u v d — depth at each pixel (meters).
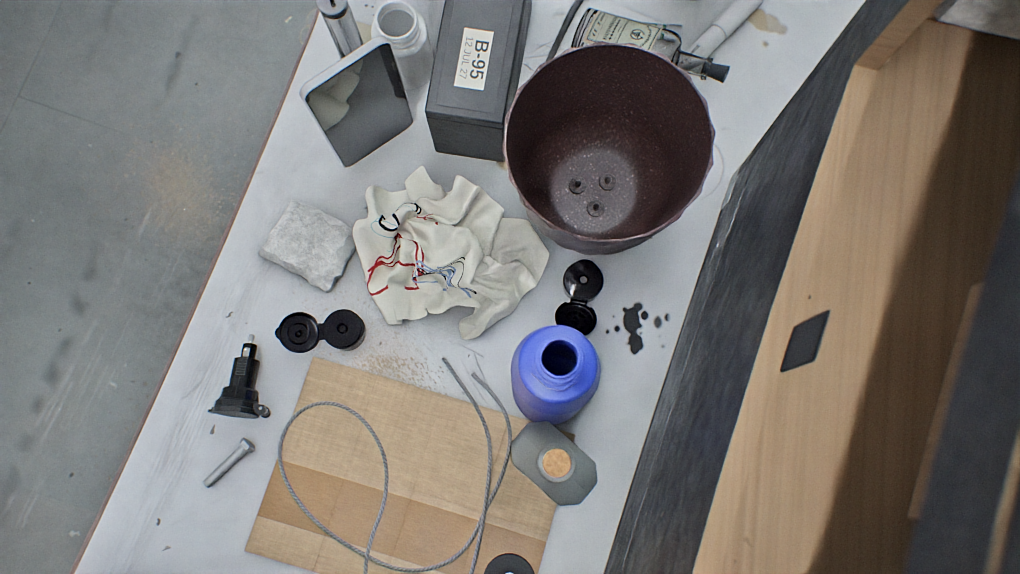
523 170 0.777
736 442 0.444
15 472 1.580
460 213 0.793
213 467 0.777
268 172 0.825
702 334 0.650
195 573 0.761
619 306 0.792
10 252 1.652
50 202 1.668
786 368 0.448
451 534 0.756
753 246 0.571
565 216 0.804
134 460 0.780
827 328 0.463
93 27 1.728
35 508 1.568
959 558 0.200
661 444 0.665
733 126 0.819
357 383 0.781
